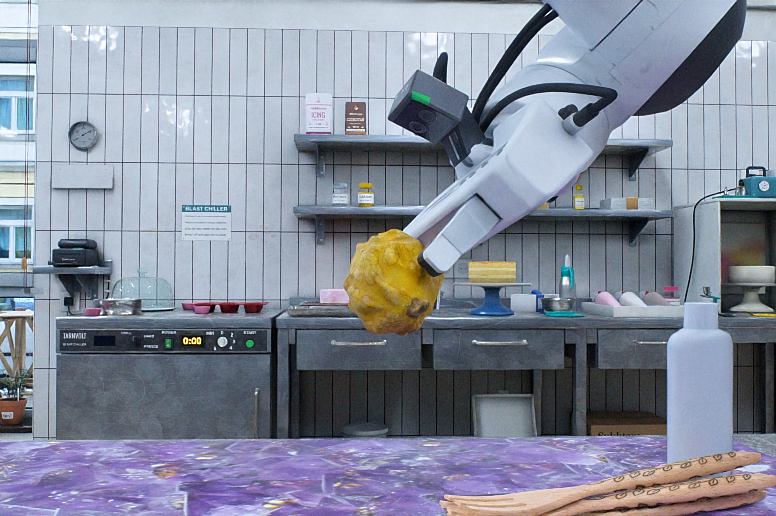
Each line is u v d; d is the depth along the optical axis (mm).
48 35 3378
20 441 930
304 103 3437
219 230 3403
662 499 626
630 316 2799
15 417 3490
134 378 2686
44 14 3380
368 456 855
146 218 3388
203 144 3408
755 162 3551
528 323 2769
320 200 3433
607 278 3501
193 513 648
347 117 3260
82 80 3383
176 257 3392
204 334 2702
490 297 2938
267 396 2711
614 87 548
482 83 3485
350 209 3170
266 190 3420
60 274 3198
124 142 3388
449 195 518
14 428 3426
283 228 3421
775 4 3532
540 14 535
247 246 3411
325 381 3420
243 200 3414
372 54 3458
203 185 3405
